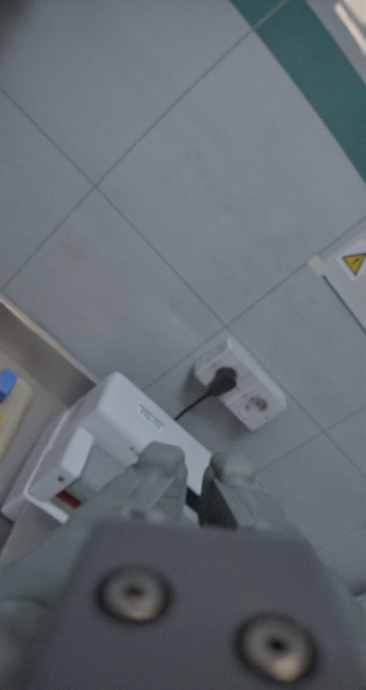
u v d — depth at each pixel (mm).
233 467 145
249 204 599
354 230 610
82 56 510
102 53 508
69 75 522
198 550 50
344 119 536
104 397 541
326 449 820
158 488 135
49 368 720
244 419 742
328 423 788
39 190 599
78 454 492
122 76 522
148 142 563
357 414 775
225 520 130
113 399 545
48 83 527
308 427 795
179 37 496
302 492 882
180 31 493
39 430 669
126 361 739
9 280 672
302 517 921
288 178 579
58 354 705
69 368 718
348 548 972
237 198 595
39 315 701
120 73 520
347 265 636
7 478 567
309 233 616
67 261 652
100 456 523
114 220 618
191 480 579
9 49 505
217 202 599
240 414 737
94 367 748
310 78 513
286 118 540
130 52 507
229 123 547
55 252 646
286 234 618
